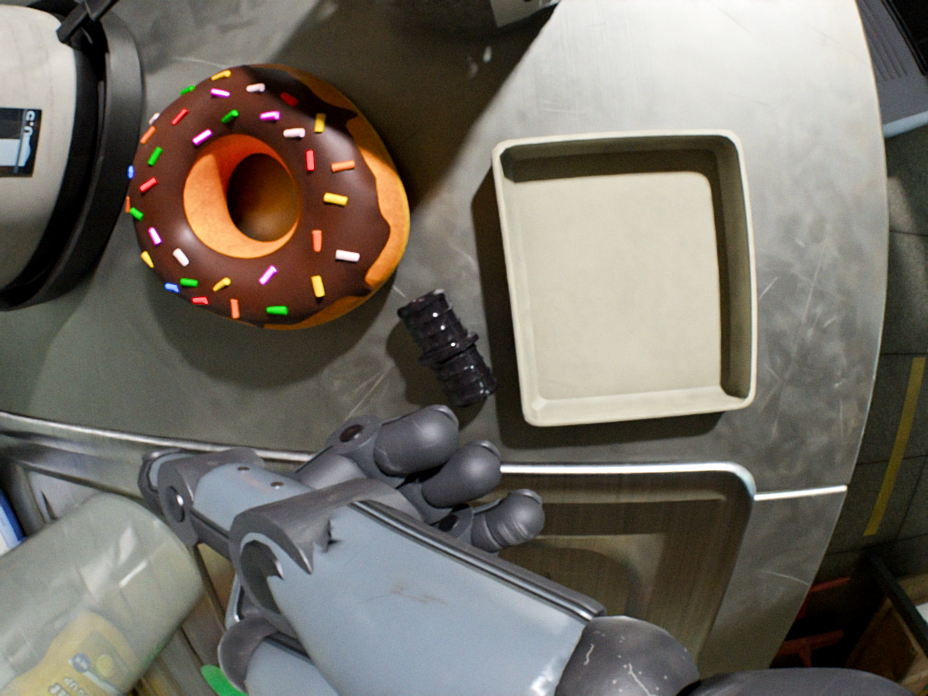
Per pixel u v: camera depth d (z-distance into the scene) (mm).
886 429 962
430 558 61
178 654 285
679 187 161
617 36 152
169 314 206
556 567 212
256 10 167
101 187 177
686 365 175
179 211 157
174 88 180
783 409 176
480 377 173
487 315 185
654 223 165
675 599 201
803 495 183
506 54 160
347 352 197
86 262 200
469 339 171
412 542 64
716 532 189
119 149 178
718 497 186
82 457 237
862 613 1095
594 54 156
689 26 146
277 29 168
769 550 191
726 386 174
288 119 141
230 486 82
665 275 169
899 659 775
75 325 218
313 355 200
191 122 144
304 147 143
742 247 155
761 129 152
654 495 189
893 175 821
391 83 169
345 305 167
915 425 944
